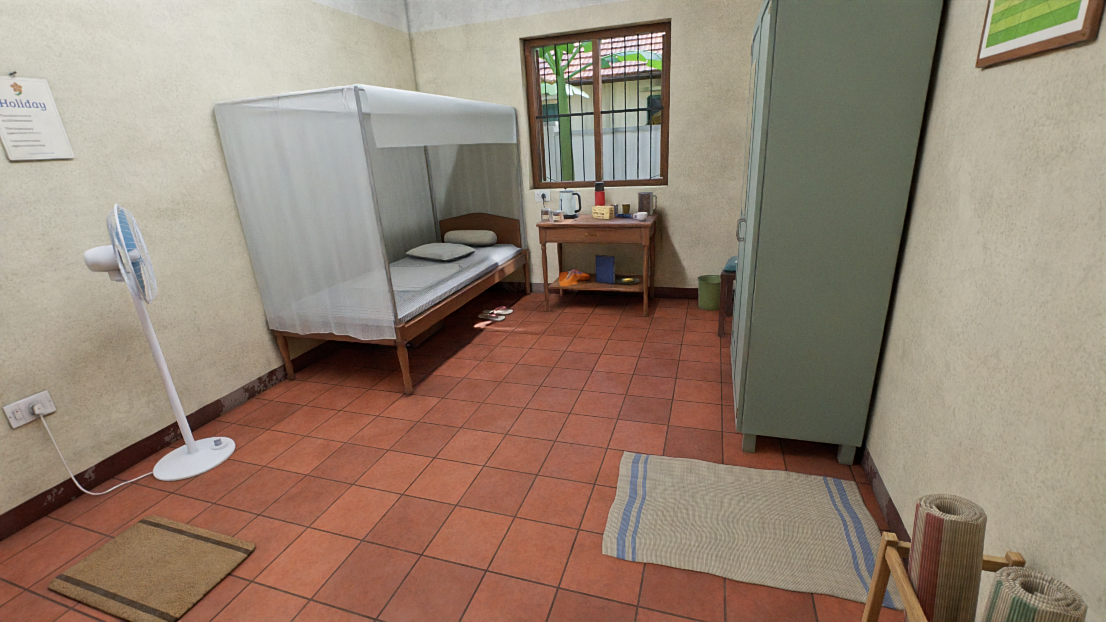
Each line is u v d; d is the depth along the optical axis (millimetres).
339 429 2430
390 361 3199
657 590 1460
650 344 3228
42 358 1886
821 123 1578
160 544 1722
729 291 3569
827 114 1564
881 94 1502
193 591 1524
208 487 2043
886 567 1005
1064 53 910
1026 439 966
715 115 3559
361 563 1618
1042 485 912
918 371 1482
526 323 3744
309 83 3080
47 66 1849
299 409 2648
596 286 3838
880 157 1559
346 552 1667
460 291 3267
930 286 1432
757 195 1713
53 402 1926
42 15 1823
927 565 871
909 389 1540
